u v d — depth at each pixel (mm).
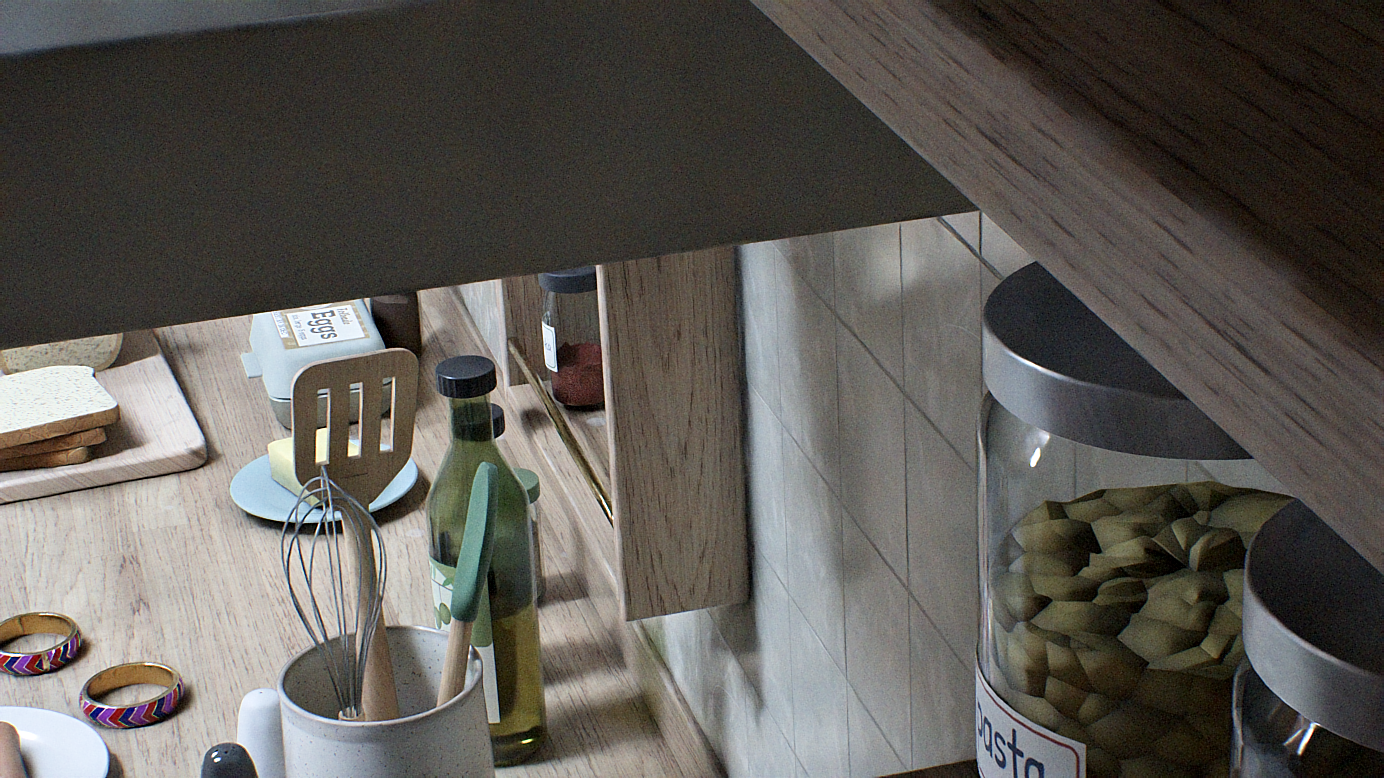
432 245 829
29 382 2367
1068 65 444
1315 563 548
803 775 1584
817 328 1419
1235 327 377
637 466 1581
